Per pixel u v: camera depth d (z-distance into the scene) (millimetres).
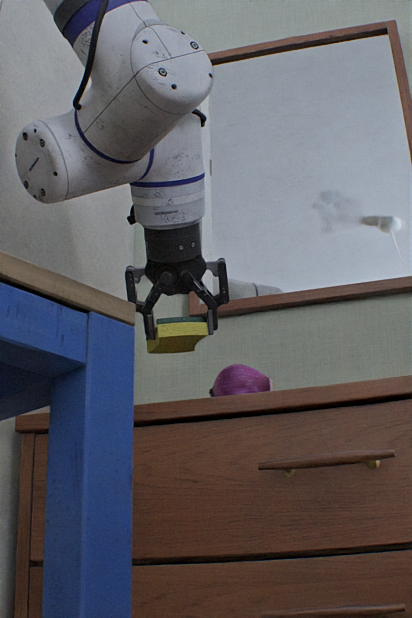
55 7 846
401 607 787
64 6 833
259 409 949
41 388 515
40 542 974
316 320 1462
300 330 1463
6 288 449
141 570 924
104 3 813
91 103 872
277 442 937
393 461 888
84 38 835
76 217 1379
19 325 448
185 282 1103
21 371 527
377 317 1429
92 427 463
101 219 1488
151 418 983
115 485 463
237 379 1035
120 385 489
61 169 899
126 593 444
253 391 1036
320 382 1414
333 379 1409
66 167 900
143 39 809
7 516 1027
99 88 855
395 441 896
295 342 1457
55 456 472
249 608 870
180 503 943
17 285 458
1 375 543
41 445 1026
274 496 913
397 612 788
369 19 1694
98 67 838
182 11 1864
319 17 1736
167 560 941
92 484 451
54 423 482
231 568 894
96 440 463
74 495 450
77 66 1461
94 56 830
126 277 1108
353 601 840
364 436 909
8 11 1207
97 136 883
